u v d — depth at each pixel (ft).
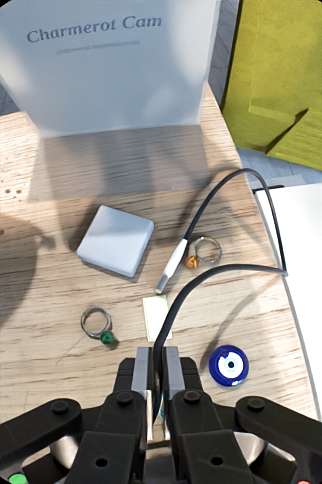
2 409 0.537
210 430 0.213
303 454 0.180
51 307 0.631
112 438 0.184
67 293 0.643
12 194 0.754
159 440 0.518
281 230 1.130
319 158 3.433
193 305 0.629
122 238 0.650
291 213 1.160
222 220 0.710
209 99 0.886
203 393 0.270
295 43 2.304
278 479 0.206
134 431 0.213
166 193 0.743
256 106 3.187
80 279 0.656
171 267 0.620
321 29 2.063
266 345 0.590
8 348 0.592
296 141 3.356
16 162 0.800
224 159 0.785
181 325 0.612
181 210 0.723
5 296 0.641
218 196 0.737
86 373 0.574
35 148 0.818
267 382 0.559
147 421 0.287
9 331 0.608
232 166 0.775
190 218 0.713
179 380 0.302
